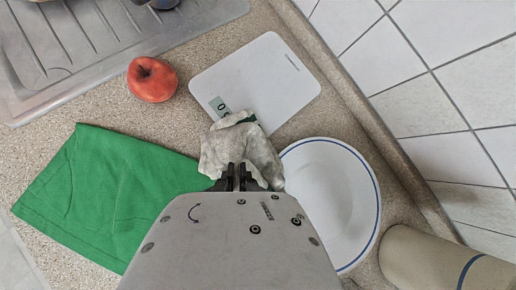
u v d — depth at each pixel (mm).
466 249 210
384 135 295
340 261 263
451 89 188
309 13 288
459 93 184
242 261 62
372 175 295
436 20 166
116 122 253
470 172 218
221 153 198
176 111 272
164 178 248
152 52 275
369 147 325
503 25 132
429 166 265
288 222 87
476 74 164
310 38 307
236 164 185
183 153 263
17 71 241
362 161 297
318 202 281
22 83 240
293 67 303
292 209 100
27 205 213
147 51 275
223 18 309
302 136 303
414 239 255
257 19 328
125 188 226
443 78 189
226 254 65
